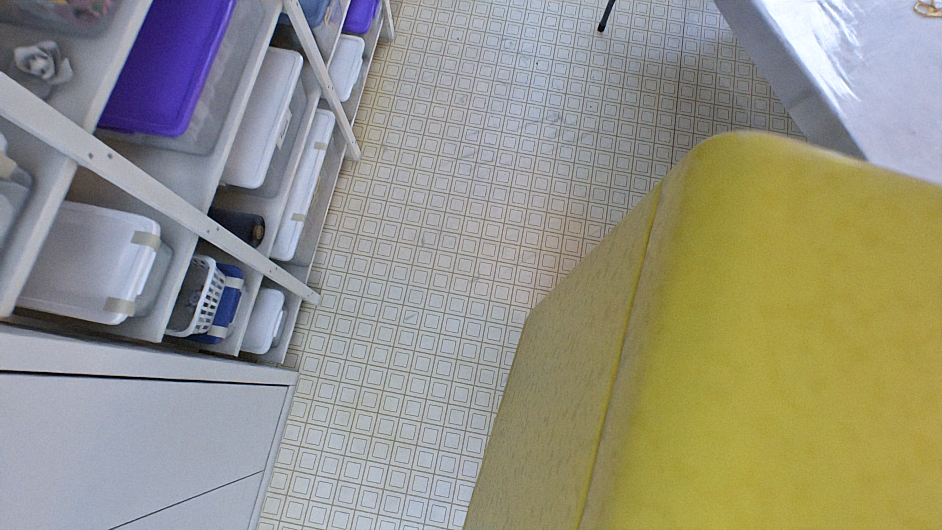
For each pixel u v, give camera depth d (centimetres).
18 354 61.4
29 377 63.8
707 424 41.1
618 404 50.5
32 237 62.4
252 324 141.6
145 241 83.1
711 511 39.1
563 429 69.5
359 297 175.5
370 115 195.3
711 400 41.7
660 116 198.0
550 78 201.7
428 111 196.3
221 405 116.9
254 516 151.1
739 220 46.3
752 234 45.6
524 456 91.8
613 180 190.0
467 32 206.8
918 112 115.2
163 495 99.8
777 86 126.3
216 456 119.3
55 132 60.7
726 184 48.2
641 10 211.8
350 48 162.6
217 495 123.9
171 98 87.4
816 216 46.2
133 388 84.4
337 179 187.6
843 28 121.2
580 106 198.4
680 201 52.2
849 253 45.3
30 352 63.0
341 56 161.7
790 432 40.9
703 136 196.0
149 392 89.0
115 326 91.1
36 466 67.6
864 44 120.1
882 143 112.8
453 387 167.9
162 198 82.3
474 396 167.3
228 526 134.0
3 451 62.1
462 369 169.6
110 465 82.4
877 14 122.6
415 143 192.4
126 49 71.4
